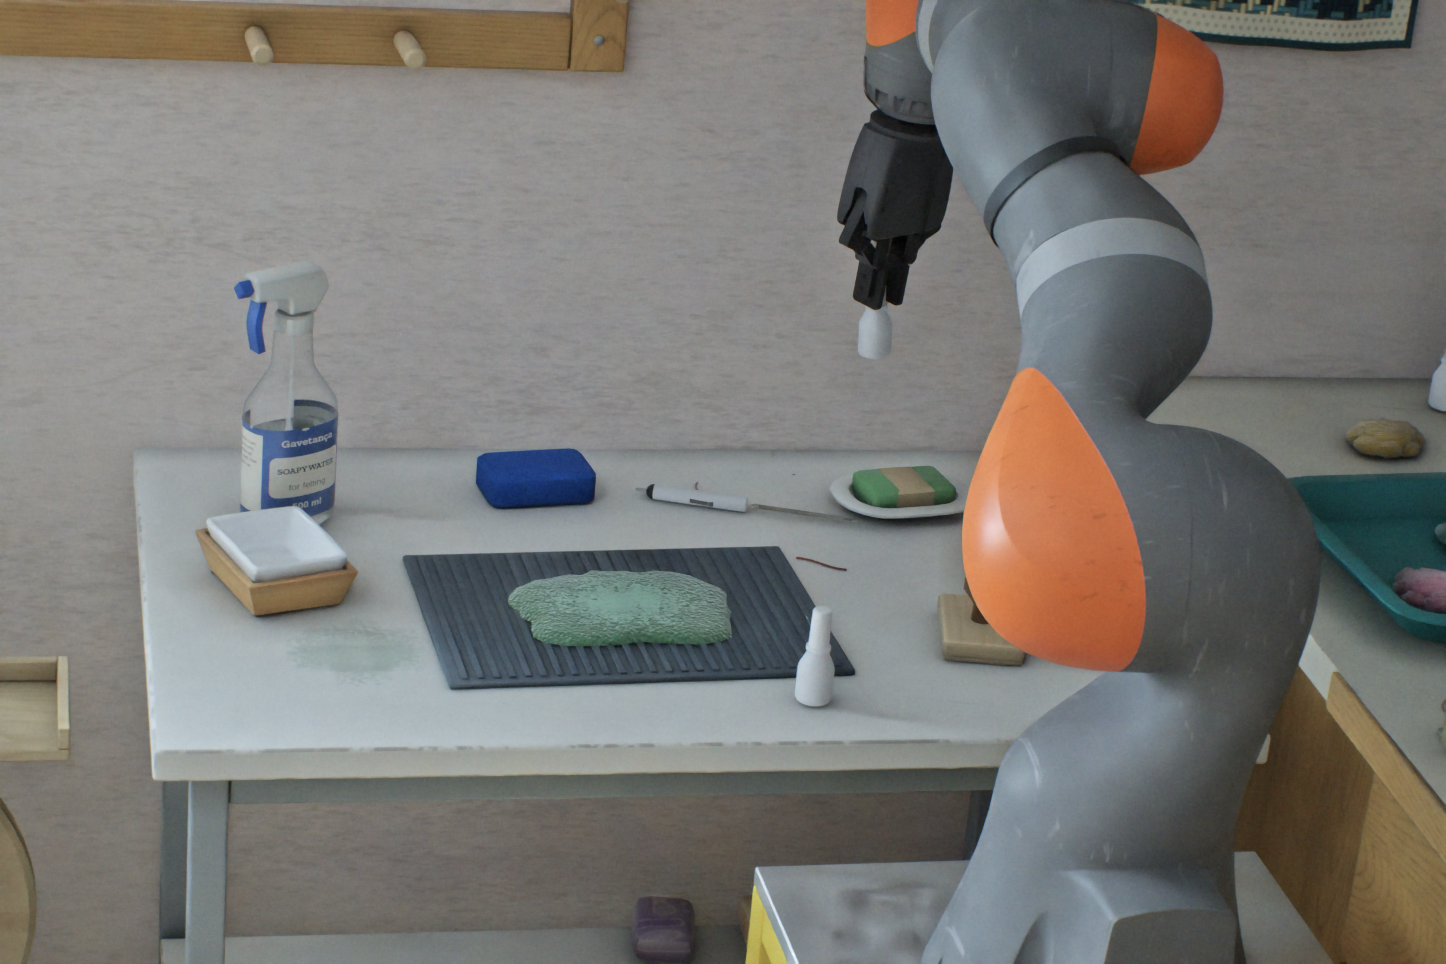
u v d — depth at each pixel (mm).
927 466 3033
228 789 2526
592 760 2537
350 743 2502
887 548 2925
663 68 2942
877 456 3124
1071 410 2181
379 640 2671
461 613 2716
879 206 2849
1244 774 2228
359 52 2861
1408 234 3149
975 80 2365
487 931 3211
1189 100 2401
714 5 2926
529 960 3167
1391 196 3129
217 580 2751
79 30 2809
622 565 2831
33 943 3204
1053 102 2347
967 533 2186
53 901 3189
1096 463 2147
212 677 2586
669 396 3080
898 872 2493
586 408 3070
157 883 3201
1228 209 3103
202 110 2882
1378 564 2772
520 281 3004
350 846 3223
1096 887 2204
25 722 2708
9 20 2794
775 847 3313
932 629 2776
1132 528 2123
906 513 2962
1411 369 3213
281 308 2787
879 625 2775
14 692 2756
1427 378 3218
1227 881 2269
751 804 3286
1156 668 2184
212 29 2829
